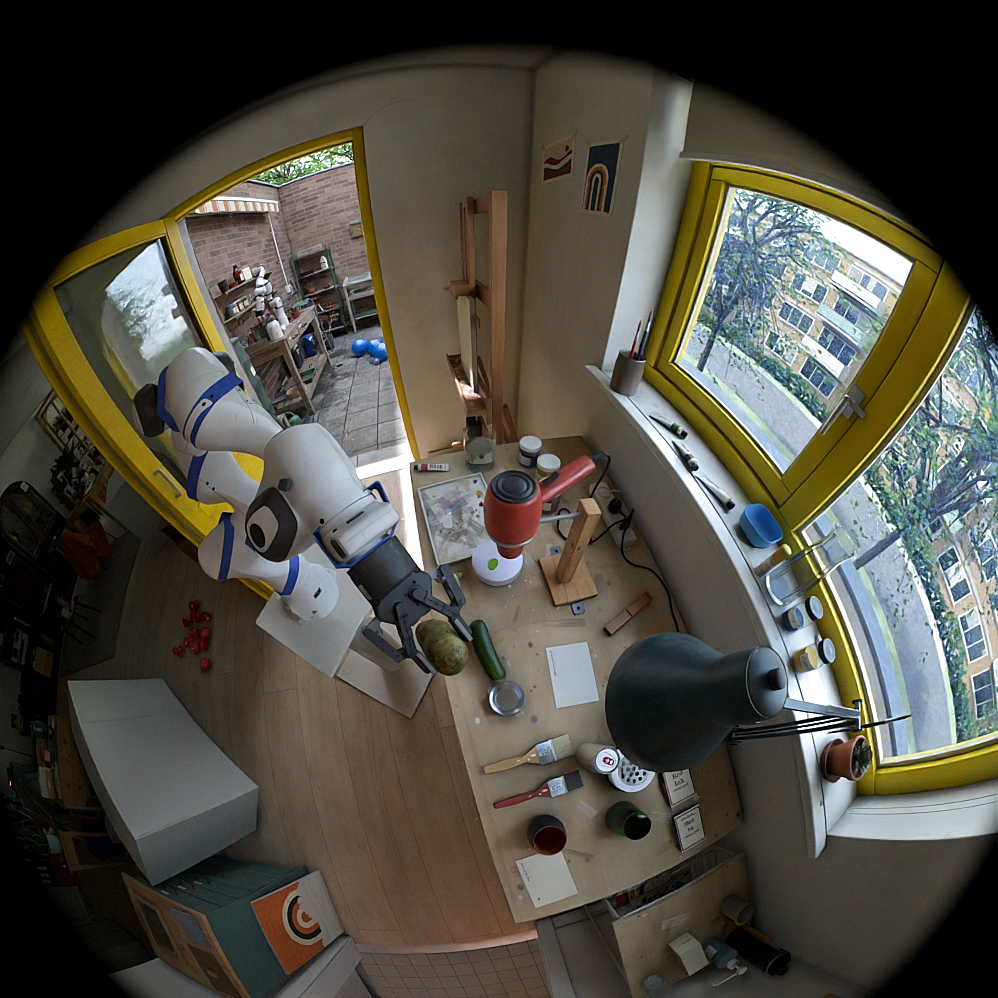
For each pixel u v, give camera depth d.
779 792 0.446
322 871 0.991
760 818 0.492
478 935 0.895
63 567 1.349
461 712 0.686
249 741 1.247
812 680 0.424
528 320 1.186
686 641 0.257
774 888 0.364
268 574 0.565
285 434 0.261
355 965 0.672
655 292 0.567
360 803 1.179
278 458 0.266
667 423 0.693
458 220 0.690
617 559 0.861
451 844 1.121
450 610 0.397
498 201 0.378
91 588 1.576
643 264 0.484
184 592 1.606
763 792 0.499
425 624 0.436
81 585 1.586
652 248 0.431
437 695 1.420
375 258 0.779
